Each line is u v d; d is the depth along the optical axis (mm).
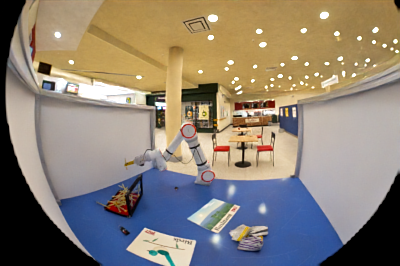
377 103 154
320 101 646
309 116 810
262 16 2284
